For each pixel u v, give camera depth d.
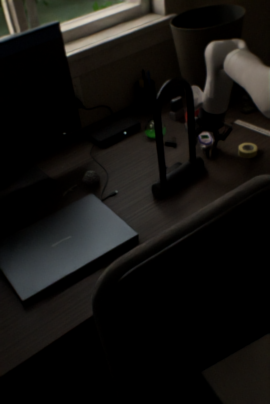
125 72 1.618
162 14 1.613
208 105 1.233
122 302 0.708
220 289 0.839
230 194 0.793
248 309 0.950
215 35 1.426
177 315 0.798
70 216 1.214
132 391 0.854
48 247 1.132
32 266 1.088
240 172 1.313
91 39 1.507
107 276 0.702
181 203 1.237
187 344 0.865
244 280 0.881
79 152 1.493
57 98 1.309
